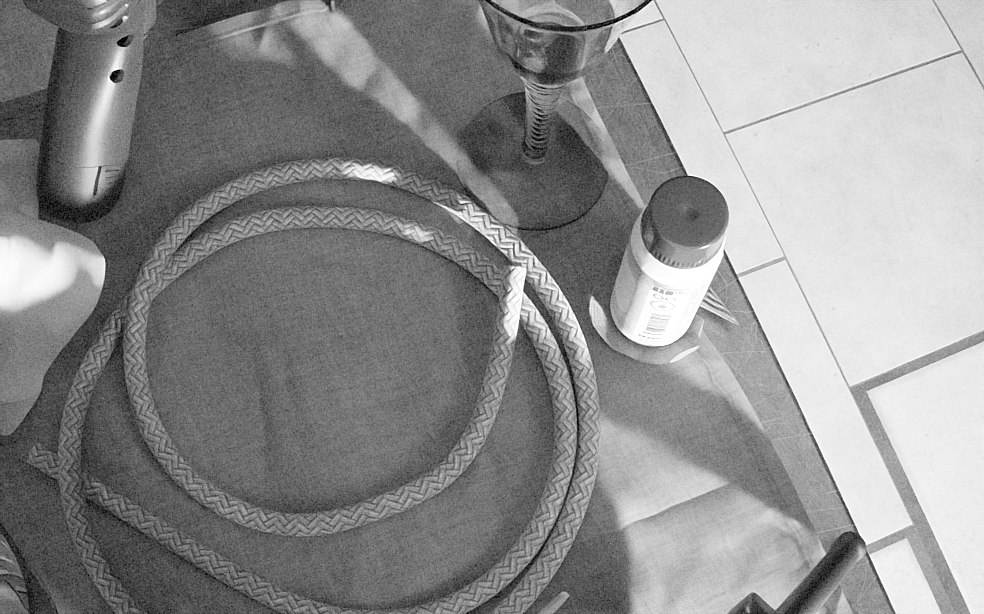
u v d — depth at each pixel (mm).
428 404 594
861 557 573
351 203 622
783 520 585
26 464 578
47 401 587
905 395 1558
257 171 615
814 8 1716
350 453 575
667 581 575
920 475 1529
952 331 1586
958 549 1503
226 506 567
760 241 1610
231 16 652
